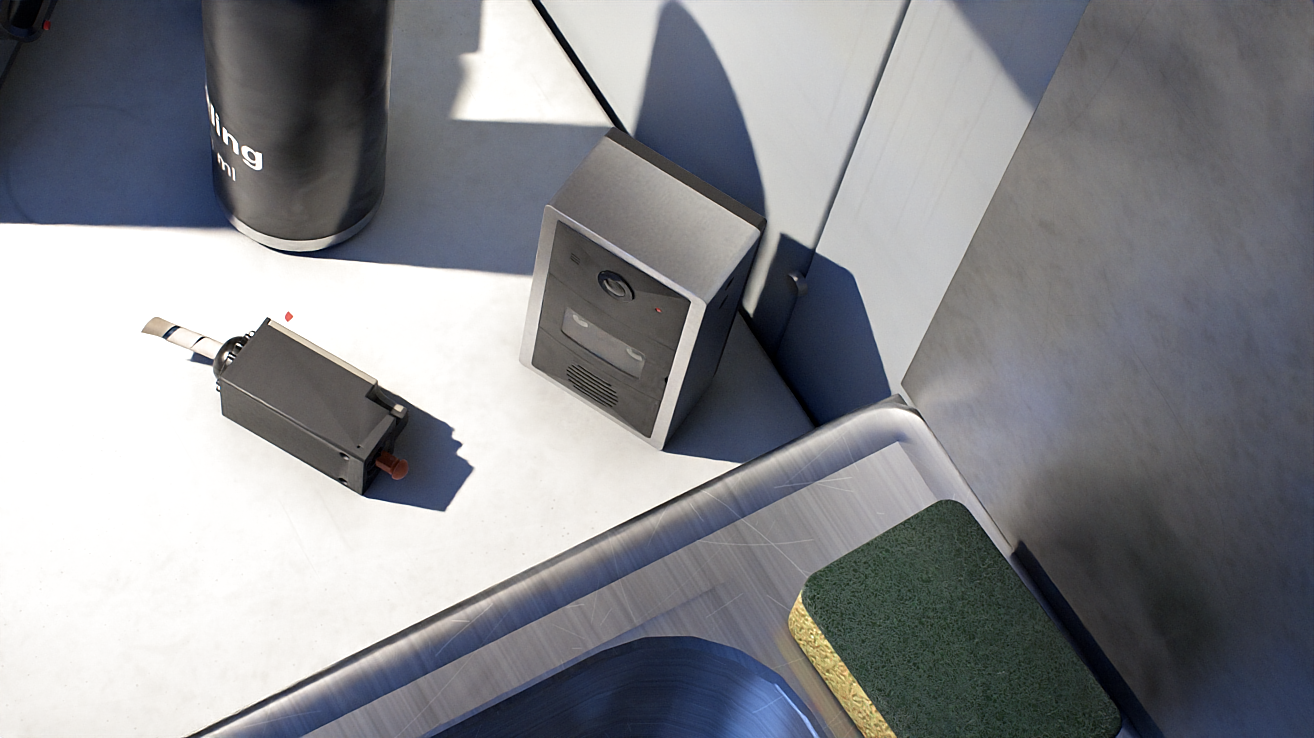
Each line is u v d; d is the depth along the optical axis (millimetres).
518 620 774
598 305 834
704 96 891
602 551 787
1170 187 631
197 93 946
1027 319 730
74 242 910
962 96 723
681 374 844
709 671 792
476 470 887
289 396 857
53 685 831
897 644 752
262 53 800
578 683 779
